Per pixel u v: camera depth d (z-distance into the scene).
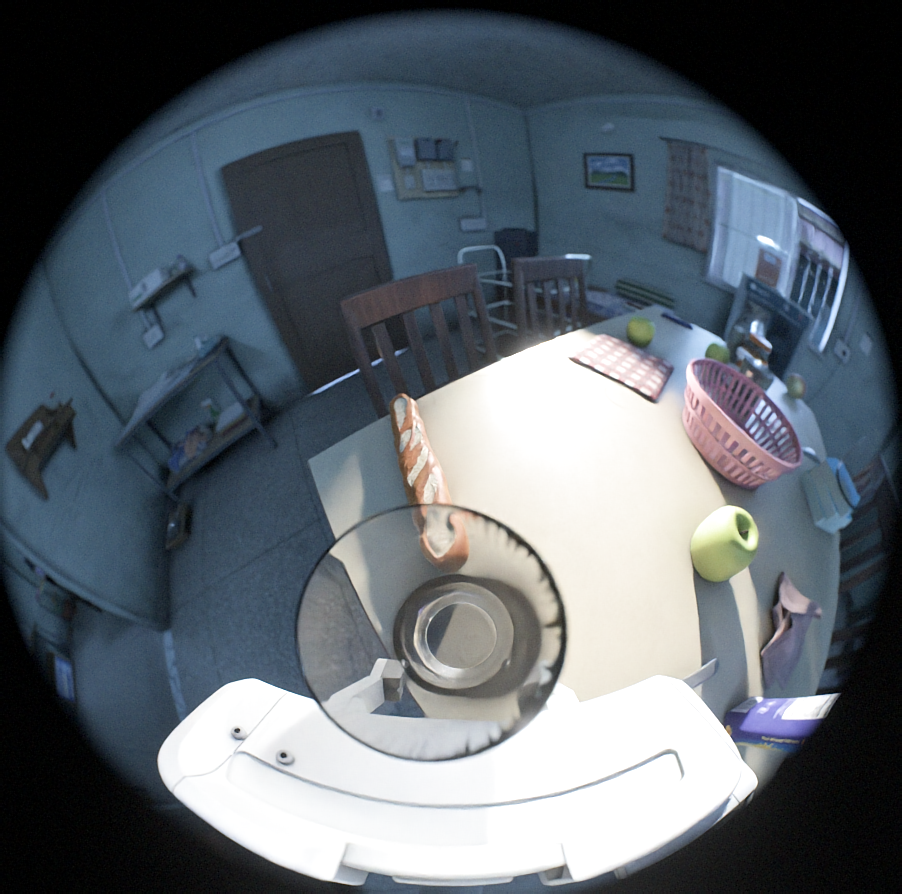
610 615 0.153
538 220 1.854
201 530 1.167
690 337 0.460
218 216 0.659
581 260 0.655
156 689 0.404
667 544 0.176
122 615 0.434
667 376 0.333
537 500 0.234
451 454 0.286
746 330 0.309
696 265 0.944
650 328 0.372
